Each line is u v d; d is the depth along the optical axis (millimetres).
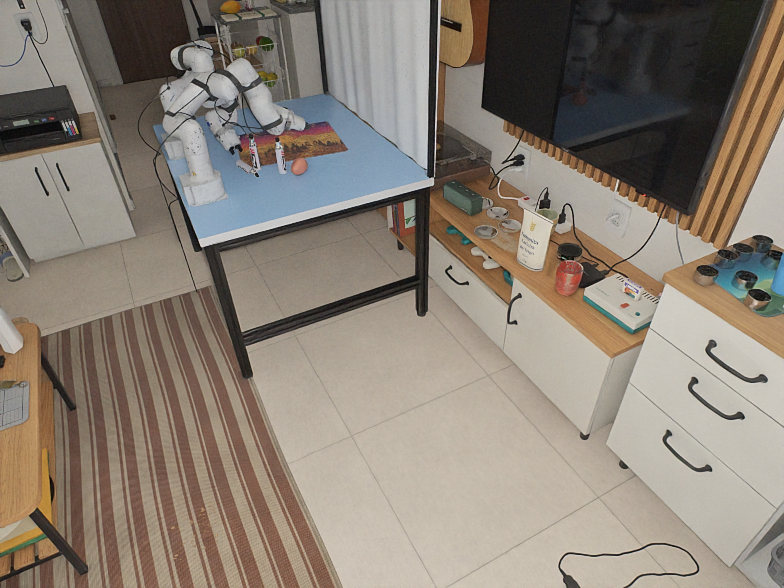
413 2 1802
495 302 2060
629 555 1605
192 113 1900
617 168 1593
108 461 1897
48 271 2824
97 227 2874
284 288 2661
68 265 2862
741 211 1474
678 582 1543
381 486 1803
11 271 2807
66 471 1869
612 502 1738
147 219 3219
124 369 2245
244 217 1837
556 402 1901
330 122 2495
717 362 1238
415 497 1769
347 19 2338
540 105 1800
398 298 2578
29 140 2500
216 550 1640
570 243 1926
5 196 2590
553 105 1746
